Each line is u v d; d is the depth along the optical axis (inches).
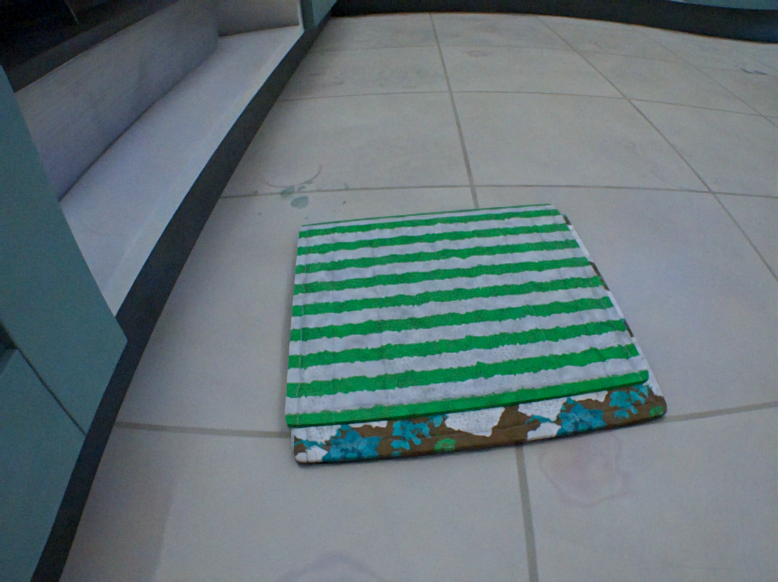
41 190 6.60
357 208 19.82
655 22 47.96
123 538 10.08
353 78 32.31
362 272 16.09
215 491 11.14
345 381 12.90
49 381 6.77
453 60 34.57
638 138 24.01
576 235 17.23
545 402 12.15
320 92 30.58
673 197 19.57
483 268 15.88
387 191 20.65
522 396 12.16
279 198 20.84
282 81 31.46
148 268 15.14
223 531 10.35
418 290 15.29
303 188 21.31
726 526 9.19
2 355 5.94
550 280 15.29
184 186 13.70
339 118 26.95
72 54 11.86
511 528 10.10
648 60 36.30
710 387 12.22
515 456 11.46
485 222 17.74
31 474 6.04
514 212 18.17
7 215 5.84
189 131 15.78
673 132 24.78
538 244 16.66
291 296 16.19
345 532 10.32
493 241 16.90
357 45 39.40
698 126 25.66
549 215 17.90
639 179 20.73
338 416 12.10
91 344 8.07
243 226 19.45
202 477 11.43
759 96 31.06
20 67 10.61
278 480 11.36
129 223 11.64
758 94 31.43
